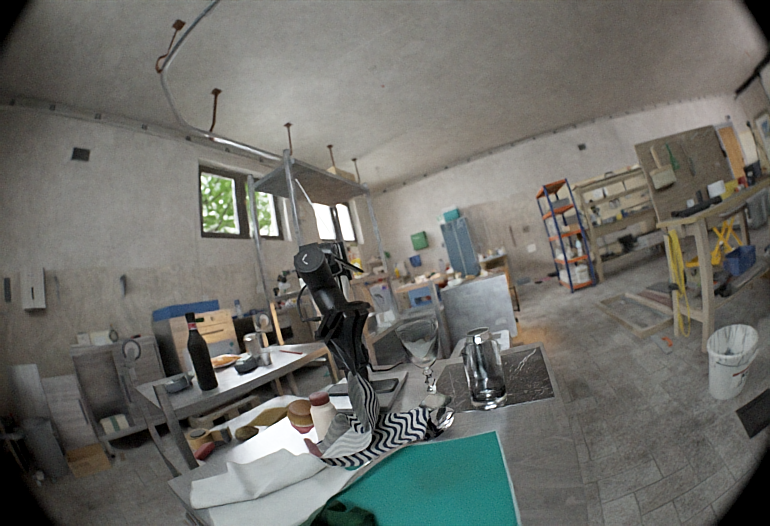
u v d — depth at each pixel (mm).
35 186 815
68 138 1144
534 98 3783
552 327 2236
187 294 2335
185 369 1503
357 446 374
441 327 1966
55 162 1026
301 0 1523
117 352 1197
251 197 1542
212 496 218
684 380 582
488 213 5950
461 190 6223
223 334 1925
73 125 1178
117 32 864
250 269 3244
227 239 3024
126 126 1805
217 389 630
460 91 3416
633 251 2825
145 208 2056
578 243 3153
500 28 2179
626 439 555
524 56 2680
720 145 674
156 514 438
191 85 1952
